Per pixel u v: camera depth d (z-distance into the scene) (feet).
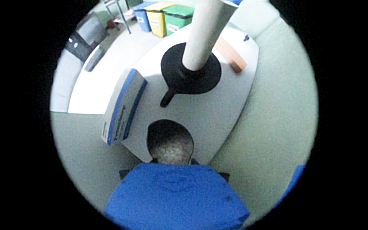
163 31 2.440
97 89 2.317
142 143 0.580
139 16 1.705
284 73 0.286
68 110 1.663
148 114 0.603
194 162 0.444
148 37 2.736
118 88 0.371
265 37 0.706
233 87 0.702
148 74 0.624
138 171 0.203
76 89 1.989
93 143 0.417
